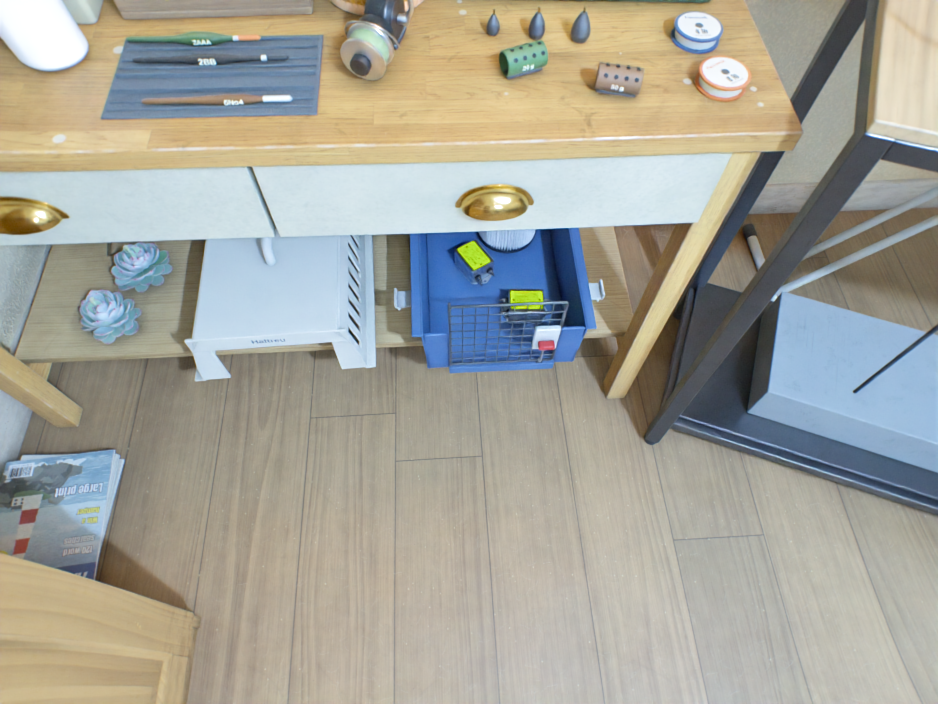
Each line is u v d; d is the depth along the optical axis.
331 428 1.383
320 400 1.416
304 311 1.113
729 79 0.743
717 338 0.984
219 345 1.100
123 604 0.877
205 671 1.147
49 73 0.743
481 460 1.355
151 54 0.761
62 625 0.744
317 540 1.265
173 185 0.752
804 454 1.222
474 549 1.263
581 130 0.721
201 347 1.100
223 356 1.465
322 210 0.804
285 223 0.822
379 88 0.747
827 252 1.664
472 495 1.317
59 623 0.739
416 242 1.226
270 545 1.258
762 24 1.242
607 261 1.384
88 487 1.265
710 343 1.021
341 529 1.277
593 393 1.442
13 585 0.668
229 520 1.281
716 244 1.295
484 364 1.223
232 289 1.132
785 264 0.807
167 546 1.253
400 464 1.346
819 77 0.944
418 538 1.271
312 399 1.417
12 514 1.236
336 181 0.762
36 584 0.702
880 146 0.633
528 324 1.283
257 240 1.188
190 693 1.129
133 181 0.742
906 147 0.627
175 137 0.698
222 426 1.380
